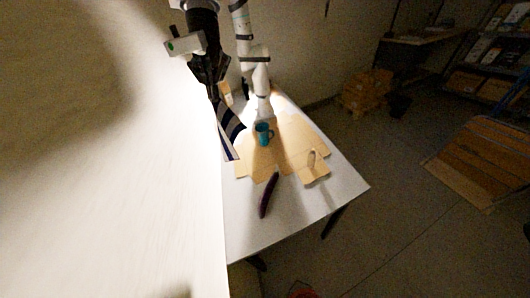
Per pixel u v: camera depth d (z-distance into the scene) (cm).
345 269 89.9
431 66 234.8
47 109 10.6
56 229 9.4
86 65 15.0
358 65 216.0
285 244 109.9
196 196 37.5
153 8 37.0
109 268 12.3
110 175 15.2
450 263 76.8
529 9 123.4
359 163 148.8
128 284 13.6
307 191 56.2
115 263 13.0
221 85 113.4
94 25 17.1
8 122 8.2
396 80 210.2
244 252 44.7
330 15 157.3
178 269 22.1
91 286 10.5
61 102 11.7
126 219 15.7
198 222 34.3
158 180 23.9
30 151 9.0
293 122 90.5
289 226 48.1
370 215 110.3
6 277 6.7
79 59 14.3
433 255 81.9
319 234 109.8
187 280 23.3
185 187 33.0
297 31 157.3
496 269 68.7
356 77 187.7
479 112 162.1
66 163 11.2
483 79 161.8
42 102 10.3
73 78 13.3
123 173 17.1
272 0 131.6
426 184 115.6
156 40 35.1
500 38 140.4
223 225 52.5
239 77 167.5
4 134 7.9
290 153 72.3
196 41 20.8
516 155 81.7
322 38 171.4
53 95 11.2
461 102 183.9
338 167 61.0
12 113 8.5
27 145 8.9
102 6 19.0
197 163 44.8
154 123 26.8
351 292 80.8
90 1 17.0
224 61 27.7
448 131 151.5
